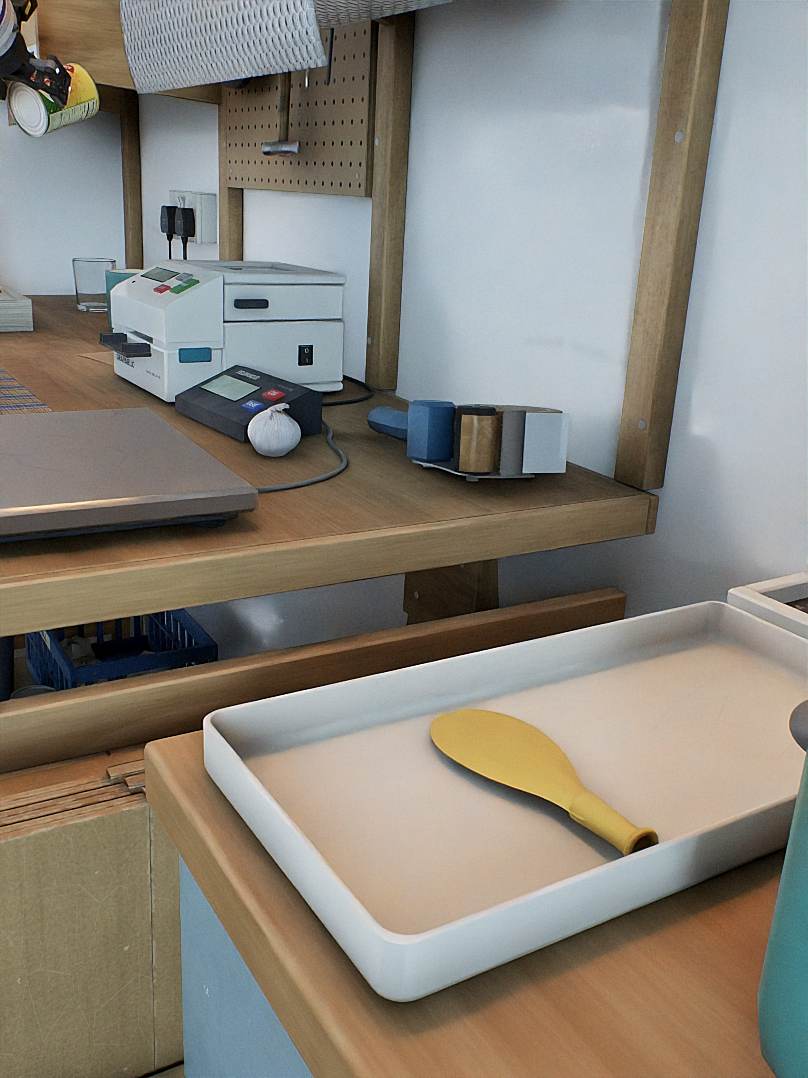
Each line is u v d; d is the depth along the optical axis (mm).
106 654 2047
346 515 825
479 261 1158
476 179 1144
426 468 976
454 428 963
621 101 939
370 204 1351
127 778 573
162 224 1895
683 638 559
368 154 1279
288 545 751
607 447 1012
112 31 1547
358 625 1533
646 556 984
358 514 829
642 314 907
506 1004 310
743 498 873
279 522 800
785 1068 260
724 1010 312
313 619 1671
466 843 380
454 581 1074
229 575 732
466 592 1056
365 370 1355
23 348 1504
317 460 984
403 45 1206
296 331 1234
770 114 803
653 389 907
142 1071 622
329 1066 301
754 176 823
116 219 2206
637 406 926
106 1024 596
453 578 1075
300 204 1527
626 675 521
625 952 334
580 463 1050
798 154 786
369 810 397
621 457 953
